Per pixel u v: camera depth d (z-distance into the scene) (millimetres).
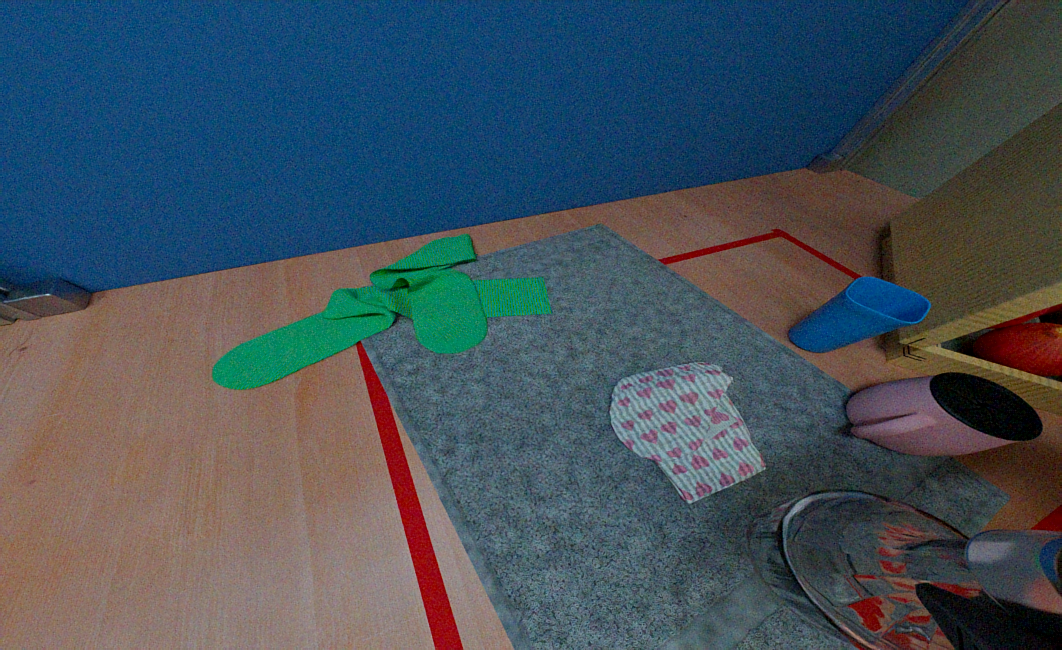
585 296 420
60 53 240
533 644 209
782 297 435
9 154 276
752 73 455
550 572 234
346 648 209
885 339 390
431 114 360
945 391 253
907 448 276
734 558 242
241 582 228
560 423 307
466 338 367
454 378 335
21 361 339
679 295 426
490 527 251
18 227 322
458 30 306
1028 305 261
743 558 242
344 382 333
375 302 392
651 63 395
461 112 369
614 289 430
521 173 468
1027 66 771
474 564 236
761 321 405
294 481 272
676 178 591
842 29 443
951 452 258
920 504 270
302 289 419
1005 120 827
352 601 223
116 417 303
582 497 266
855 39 464
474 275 440
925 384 262
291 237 432
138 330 369
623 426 288
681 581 233
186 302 399
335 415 310
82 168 300
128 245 371
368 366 346
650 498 267
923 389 260
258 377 332
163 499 260
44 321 374
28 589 223
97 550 238
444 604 224
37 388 319
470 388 328
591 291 426
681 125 491
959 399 249
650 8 344
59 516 251
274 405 315
